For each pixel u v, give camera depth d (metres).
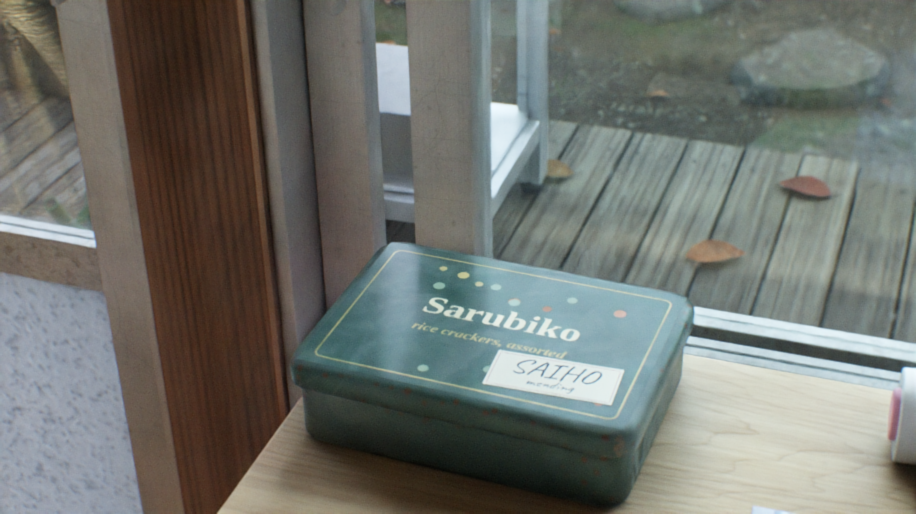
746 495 0.809
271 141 0.997
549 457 0.794
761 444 0.845
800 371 0.970
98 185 1.085
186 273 1.068
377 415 0.824
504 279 0.892
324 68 1.012
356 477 0.829
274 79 0.974
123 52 0.987
